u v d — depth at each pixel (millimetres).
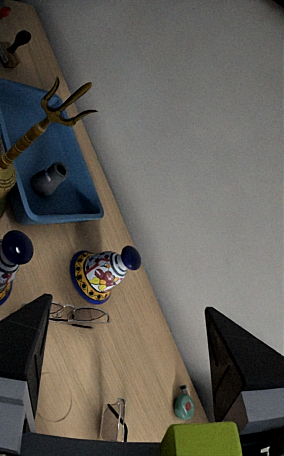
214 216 579
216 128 561
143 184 646
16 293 405
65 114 587
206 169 578
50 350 408
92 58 683
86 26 684
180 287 625
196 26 554
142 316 580
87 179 562
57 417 368
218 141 562
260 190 533
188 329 623
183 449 87
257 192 536
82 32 691
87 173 565
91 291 492
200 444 89
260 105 516
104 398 437
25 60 620
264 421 103
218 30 533
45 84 641
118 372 480
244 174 544
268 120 512
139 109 636
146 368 530
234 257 566
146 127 632
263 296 544
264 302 544
